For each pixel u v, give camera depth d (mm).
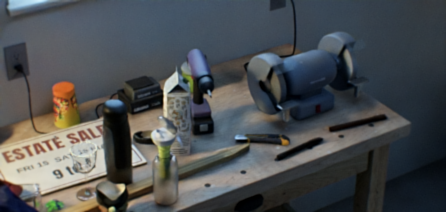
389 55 3490
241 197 2374
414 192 3794
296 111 2637
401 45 3503
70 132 2568
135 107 2671
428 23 3534
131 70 2816
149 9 2747
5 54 2532
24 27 2532
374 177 2744
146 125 2629
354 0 3238
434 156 3985
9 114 2637
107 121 2234
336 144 2539
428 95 3752
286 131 2601
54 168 2409
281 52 3059
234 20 2960
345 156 2544
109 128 2239
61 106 2577
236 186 2355
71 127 2592
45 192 2313
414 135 3827
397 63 3540
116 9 2679
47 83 2662
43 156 2459
